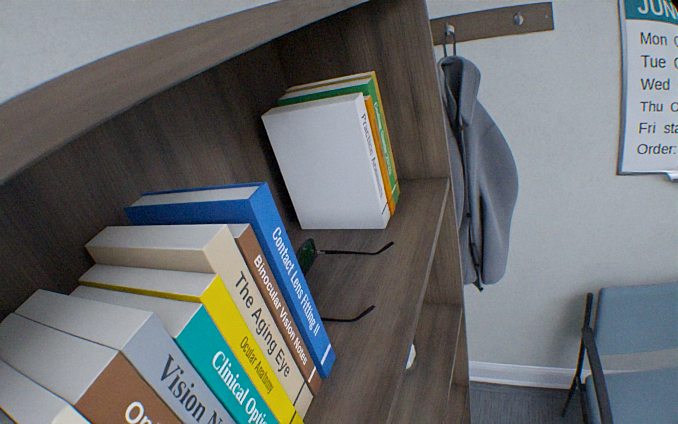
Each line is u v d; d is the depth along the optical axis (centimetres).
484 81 113.2
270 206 33.5
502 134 120.6
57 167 35.0
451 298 91.5
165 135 47.7
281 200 72.3
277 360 35.3
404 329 45.9
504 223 132.1
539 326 161.0
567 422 159.5
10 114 8.2
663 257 119.8
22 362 21.6
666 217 111.7
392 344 44.5
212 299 27.3
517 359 178.0
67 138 9.7
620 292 114.2
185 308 26.3
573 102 105.9
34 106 8.8
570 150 114.5
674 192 105.9
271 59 69.5
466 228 126.8
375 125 60.0
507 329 169.1
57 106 9.4
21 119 8.5
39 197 33.3
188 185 51.4
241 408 29.6
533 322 161.0
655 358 145.4
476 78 103.1
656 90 91.6
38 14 34.7
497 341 175.8
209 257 27.6
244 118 62.4
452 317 89.0
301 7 21.6
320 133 58.6
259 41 17.9
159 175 46.9
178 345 24.5
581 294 143.3
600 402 103.2
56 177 34.9
